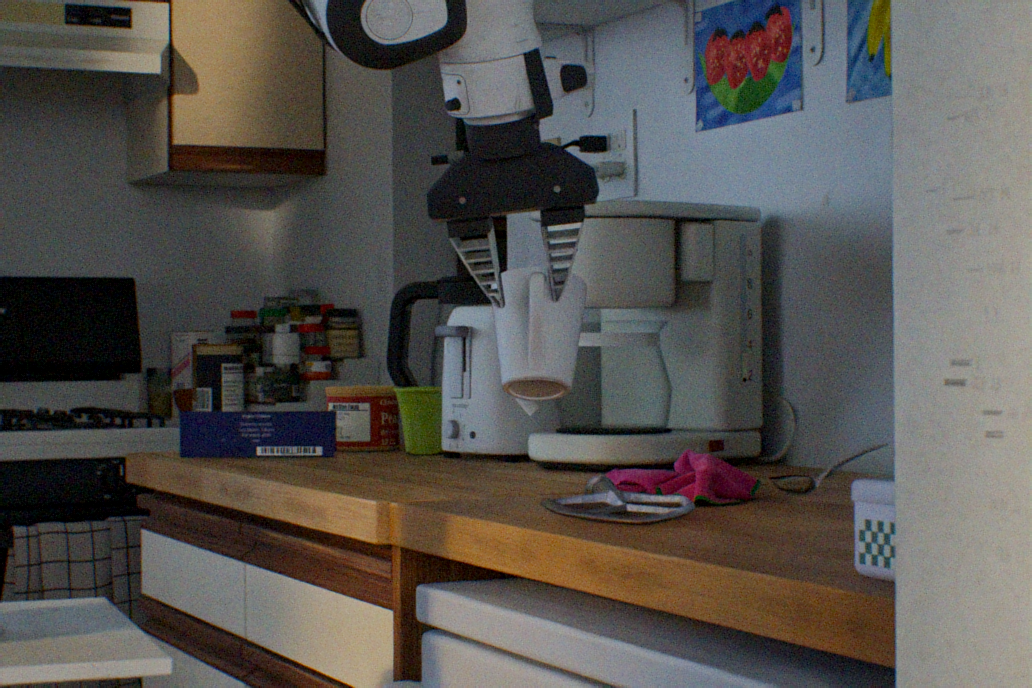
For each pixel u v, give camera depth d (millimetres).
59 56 3315
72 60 3324
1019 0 948
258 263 3954
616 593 1397
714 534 1475
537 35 1623
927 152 1014
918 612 1024
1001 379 963
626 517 1547
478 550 1613
